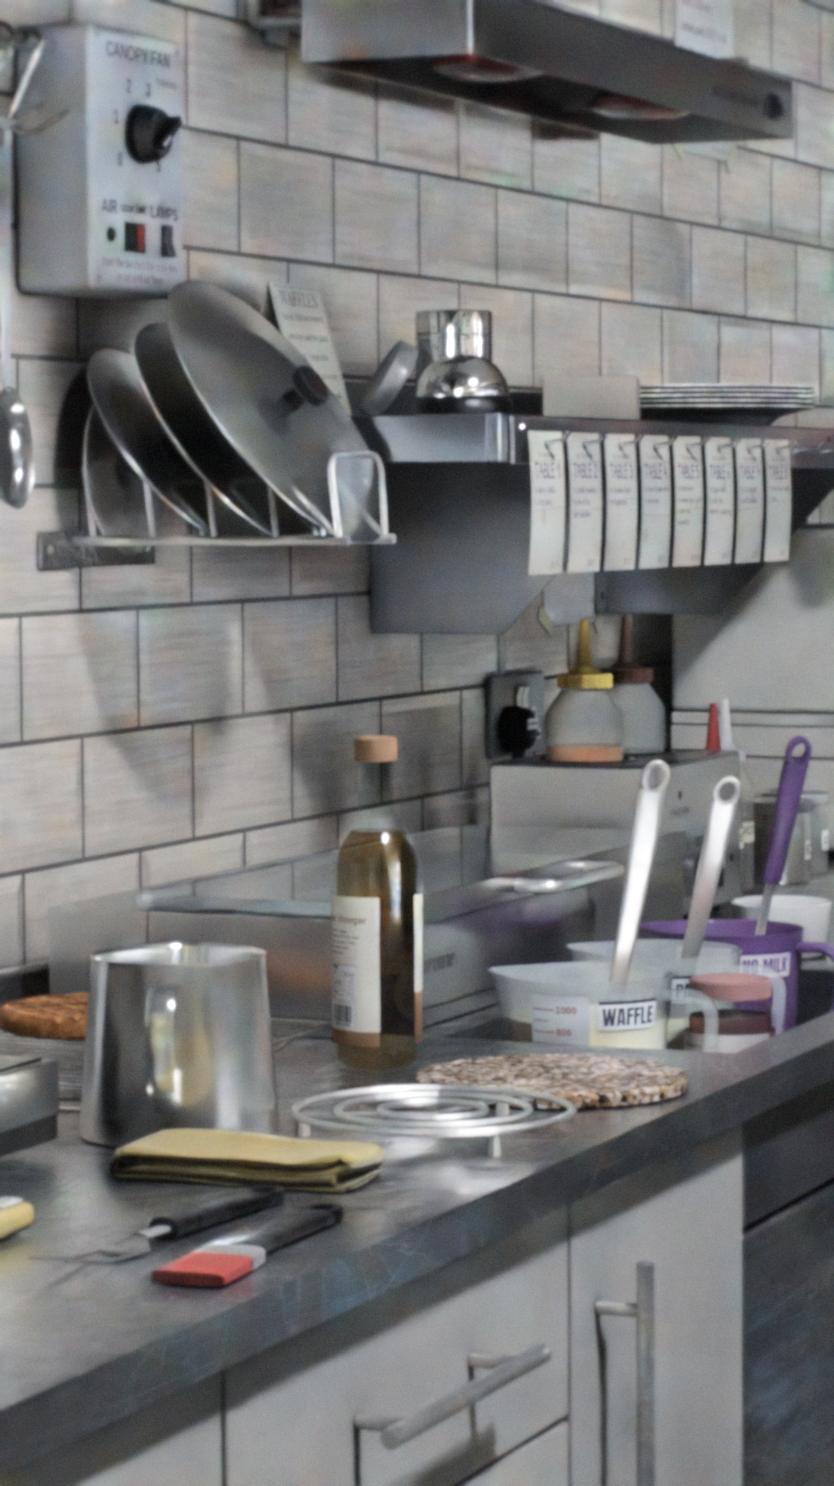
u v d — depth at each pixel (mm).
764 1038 2978
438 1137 2474
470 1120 2541
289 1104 2612
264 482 3092
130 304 3232
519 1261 2378
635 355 4362
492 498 3638
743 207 4702
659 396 3933
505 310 4000
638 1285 2487
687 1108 2601
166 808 3311
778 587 4299
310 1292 2047
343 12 3336
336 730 3633
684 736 4354
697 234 4550
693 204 4534
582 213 4200
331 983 2922
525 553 3628
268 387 3085
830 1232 2977
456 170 3875
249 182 3436
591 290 4232
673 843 3488
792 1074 2814
